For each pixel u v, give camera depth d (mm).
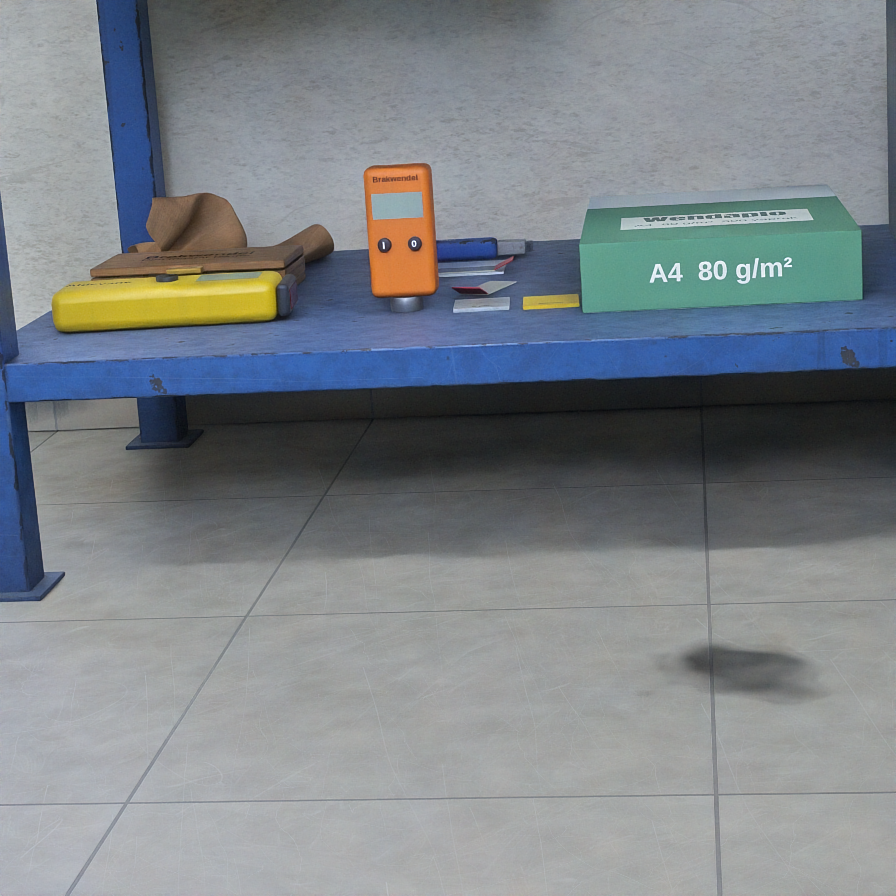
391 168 1600
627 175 1999
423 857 1066
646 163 1994
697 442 1899
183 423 2039
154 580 1581
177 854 1090
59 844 1112
